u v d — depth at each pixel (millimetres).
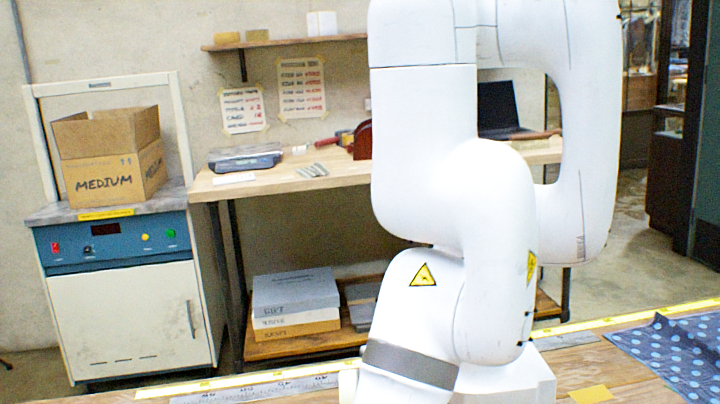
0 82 2189
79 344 2038
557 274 2914
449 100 361
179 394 688
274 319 2082
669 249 3109
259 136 2428
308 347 2025
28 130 2259
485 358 380
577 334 753
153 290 2028
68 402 683
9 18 2131
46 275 1966
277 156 2064
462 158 360
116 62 2246
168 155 2385
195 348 2120
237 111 2379
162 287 2031
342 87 2429
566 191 454
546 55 405
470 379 551
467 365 551
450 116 364
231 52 2312
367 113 2479
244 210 2507
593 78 393
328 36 2165
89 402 681
